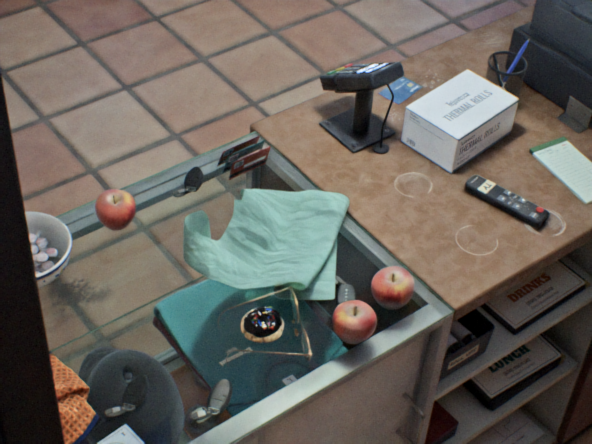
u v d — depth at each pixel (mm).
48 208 3236
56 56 3811
